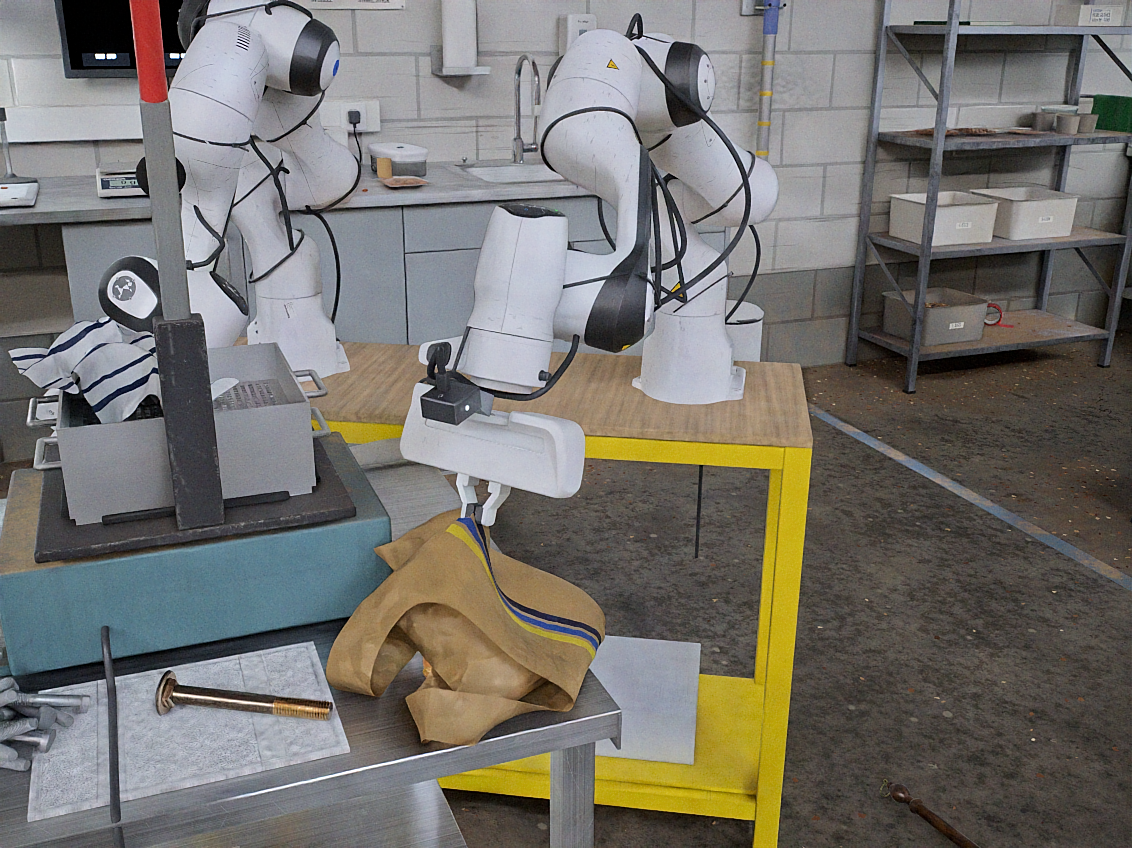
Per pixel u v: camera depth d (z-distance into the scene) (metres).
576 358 2.032
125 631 1.110
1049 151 4.812
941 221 4.275
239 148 1.429
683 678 2.036
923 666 2.540
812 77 4.284
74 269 2.933
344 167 1.823
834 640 2.645
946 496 3.448
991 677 2.499
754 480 3.559
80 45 3.281
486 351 1.088
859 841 1.998
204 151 1.414
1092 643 2.638
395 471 1.618
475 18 3.647
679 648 2.133
